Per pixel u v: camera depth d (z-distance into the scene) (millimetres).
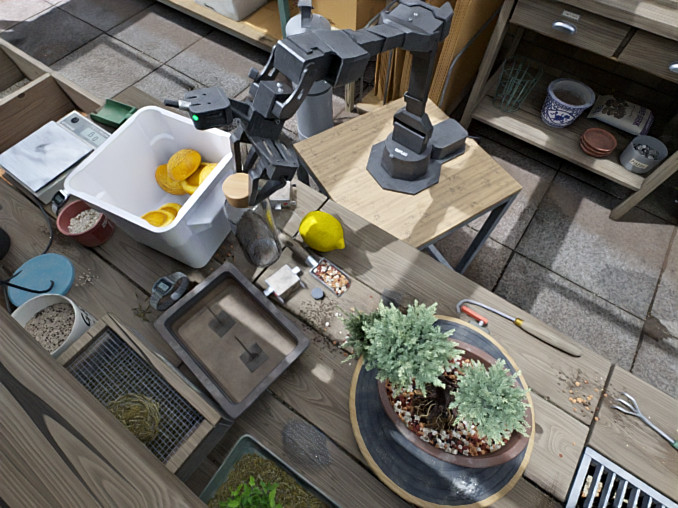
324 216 709
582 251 1738
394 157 946
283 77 2331
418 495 514
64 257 735
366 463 574
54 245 759
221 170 635
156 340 666
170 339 599
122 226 688
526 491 557
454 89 1977
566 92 1807
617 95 1958
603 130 1737
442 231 934
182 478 538
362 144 1075
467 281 723
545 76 2003
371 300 703
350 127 1108
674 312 1595
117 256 747
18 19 2638
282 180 524
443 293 711
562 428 598
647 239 1770
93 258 745
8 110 1067
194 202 585
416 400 534
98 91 2267
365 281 722
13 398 197
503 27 1474
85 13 2673
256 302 657
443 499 512
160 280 658
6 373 203
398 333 341
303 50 438
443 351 337
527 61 2099
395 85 1937
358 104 2111
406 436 490
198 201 610
